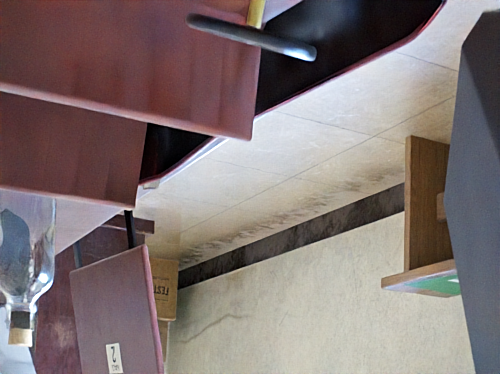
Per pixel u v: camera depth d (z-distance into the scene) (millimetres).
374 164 3400
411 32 134
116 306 1768
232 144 3281
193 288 5520
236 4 137
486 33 67
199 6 137
